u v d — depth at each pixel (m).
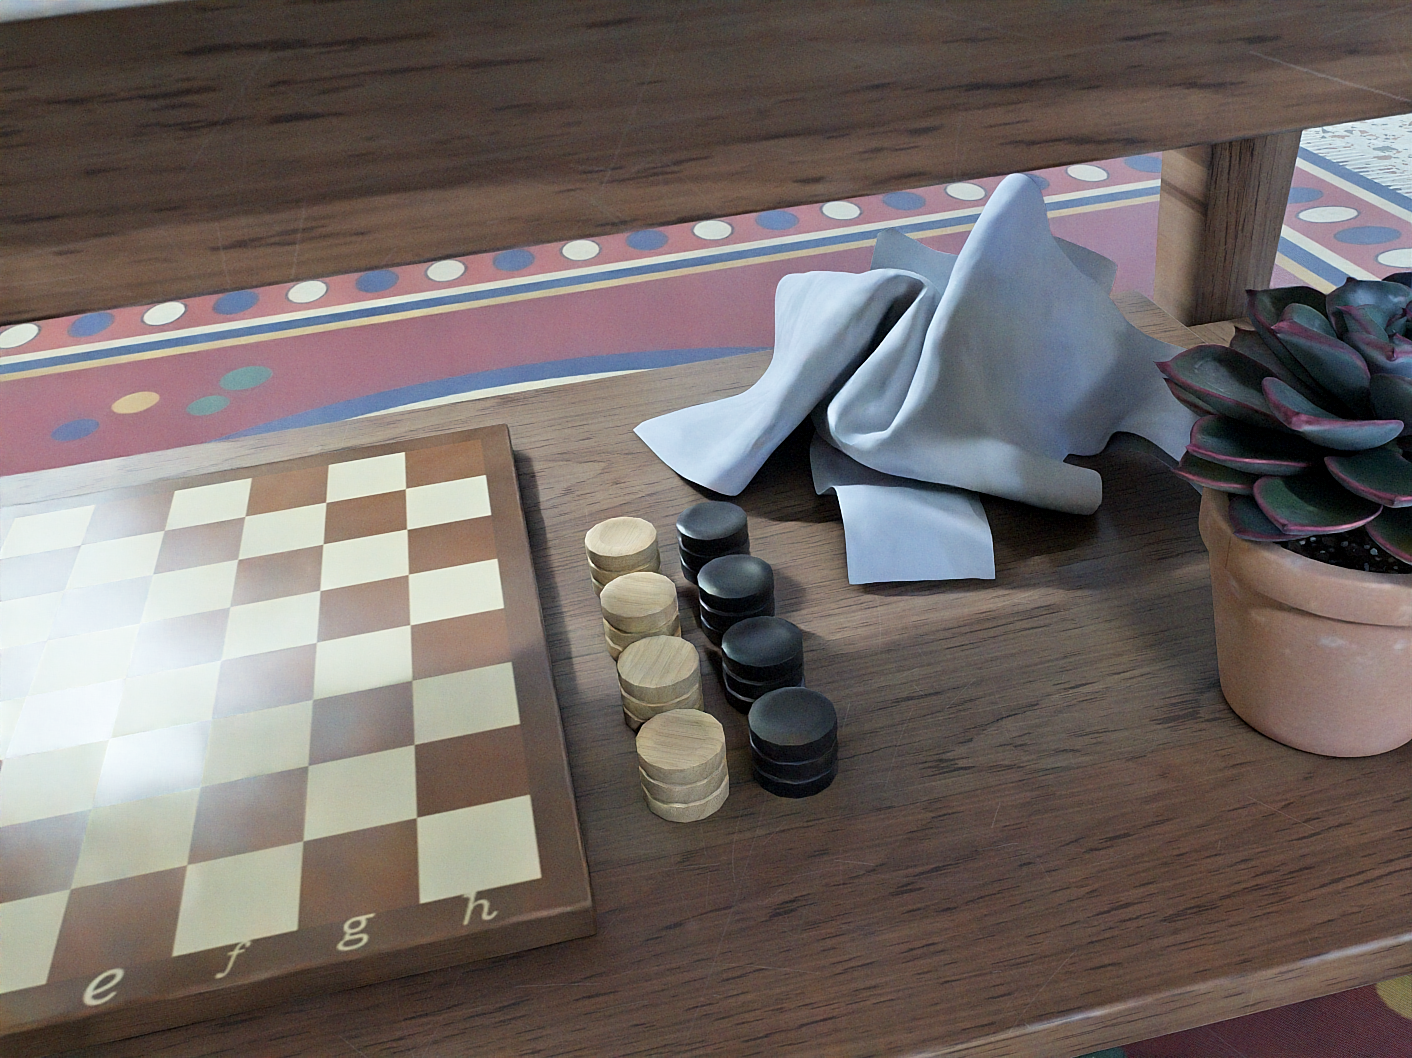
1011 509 0.545
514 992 0.361
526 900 0.371
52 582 0.531
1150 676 0.450
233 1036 0.357
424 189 0.205
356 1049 0.350
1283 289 0.394
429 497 0.564
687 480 0.586
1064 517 0.536
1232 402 0.373
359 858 0.389
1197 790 0.404
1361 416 0.375
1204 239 0.665
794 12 0.202
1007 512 0.543
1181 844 0.387
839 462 0.566
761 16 0.201
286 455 0.636
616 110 0.204
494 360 1.065
